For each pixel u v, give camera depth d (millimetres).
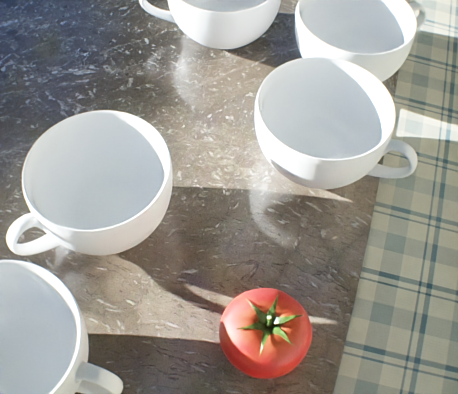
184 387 402
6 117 528
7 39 584
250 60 566
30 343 409
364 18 560
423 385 404
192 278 446
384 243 465
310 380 405
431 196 488
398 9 528
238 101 538
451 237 468
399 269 453
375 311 434
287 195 485
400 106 541
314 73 488
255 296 390
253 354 373
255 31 534
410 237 468
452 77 563
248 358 374
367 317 432
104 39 582
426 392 401
